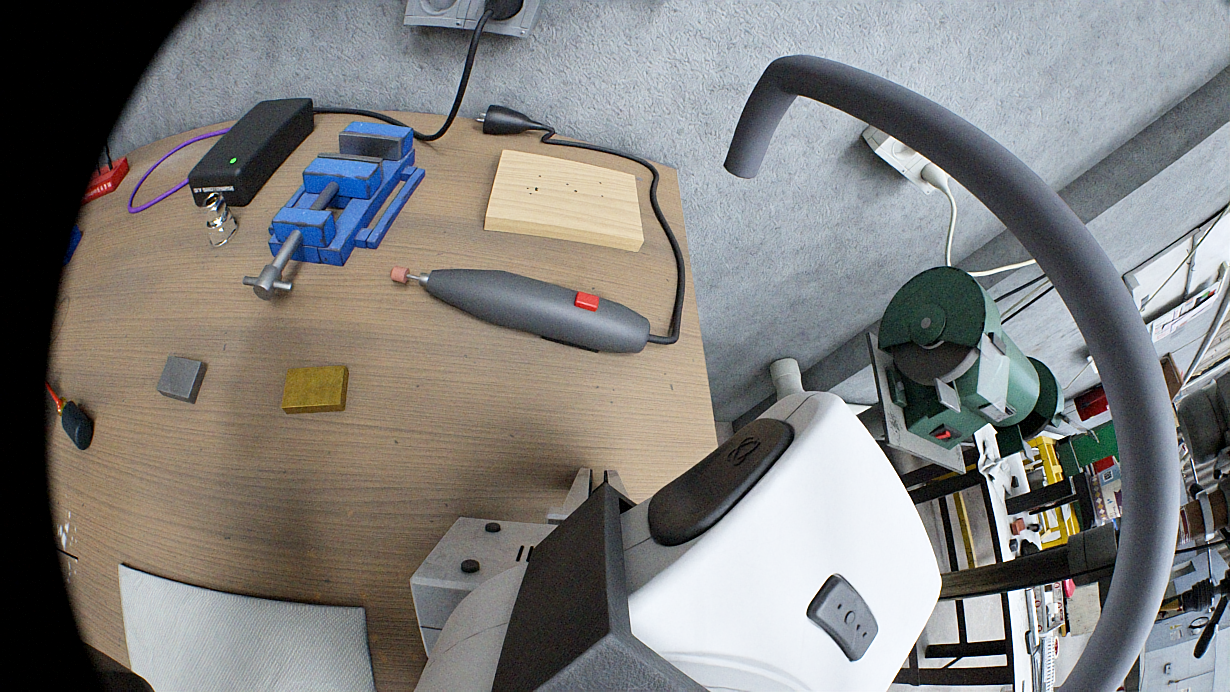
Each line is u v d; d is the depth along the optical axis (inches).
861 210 24.16
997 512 44.74
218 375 5.36
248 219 6.45
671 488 2.97
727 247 26.67
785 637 2.28
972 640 73.48
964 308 16.33
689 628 1.99
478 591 2.67
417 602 3.56
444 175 11.83
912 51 12.87
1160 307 35.92
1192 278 26.37
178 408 4.13
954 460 25.53
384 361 8.85
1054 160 17.98
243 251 6.30
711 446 13.65
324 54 6.54
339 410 7.66
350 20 5.86
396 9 6.77
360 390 8.22
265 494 5.76
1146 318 39.35
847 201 23.36
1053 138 16.22
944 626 69.49
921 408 22.47
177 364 4.03
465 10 7.63
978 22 10.25
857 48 13.14
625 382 12.85
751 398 52.76
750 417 56.12
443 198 11.51
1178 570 146.41
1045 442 60.47
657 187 17.94
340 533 6.81
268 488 5.86
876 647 2.74
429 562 3.96
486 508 9.21
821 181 21.69
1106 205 17.28
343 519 6.97
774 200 22.99
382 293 9.32
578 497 7.74
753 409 55.64
